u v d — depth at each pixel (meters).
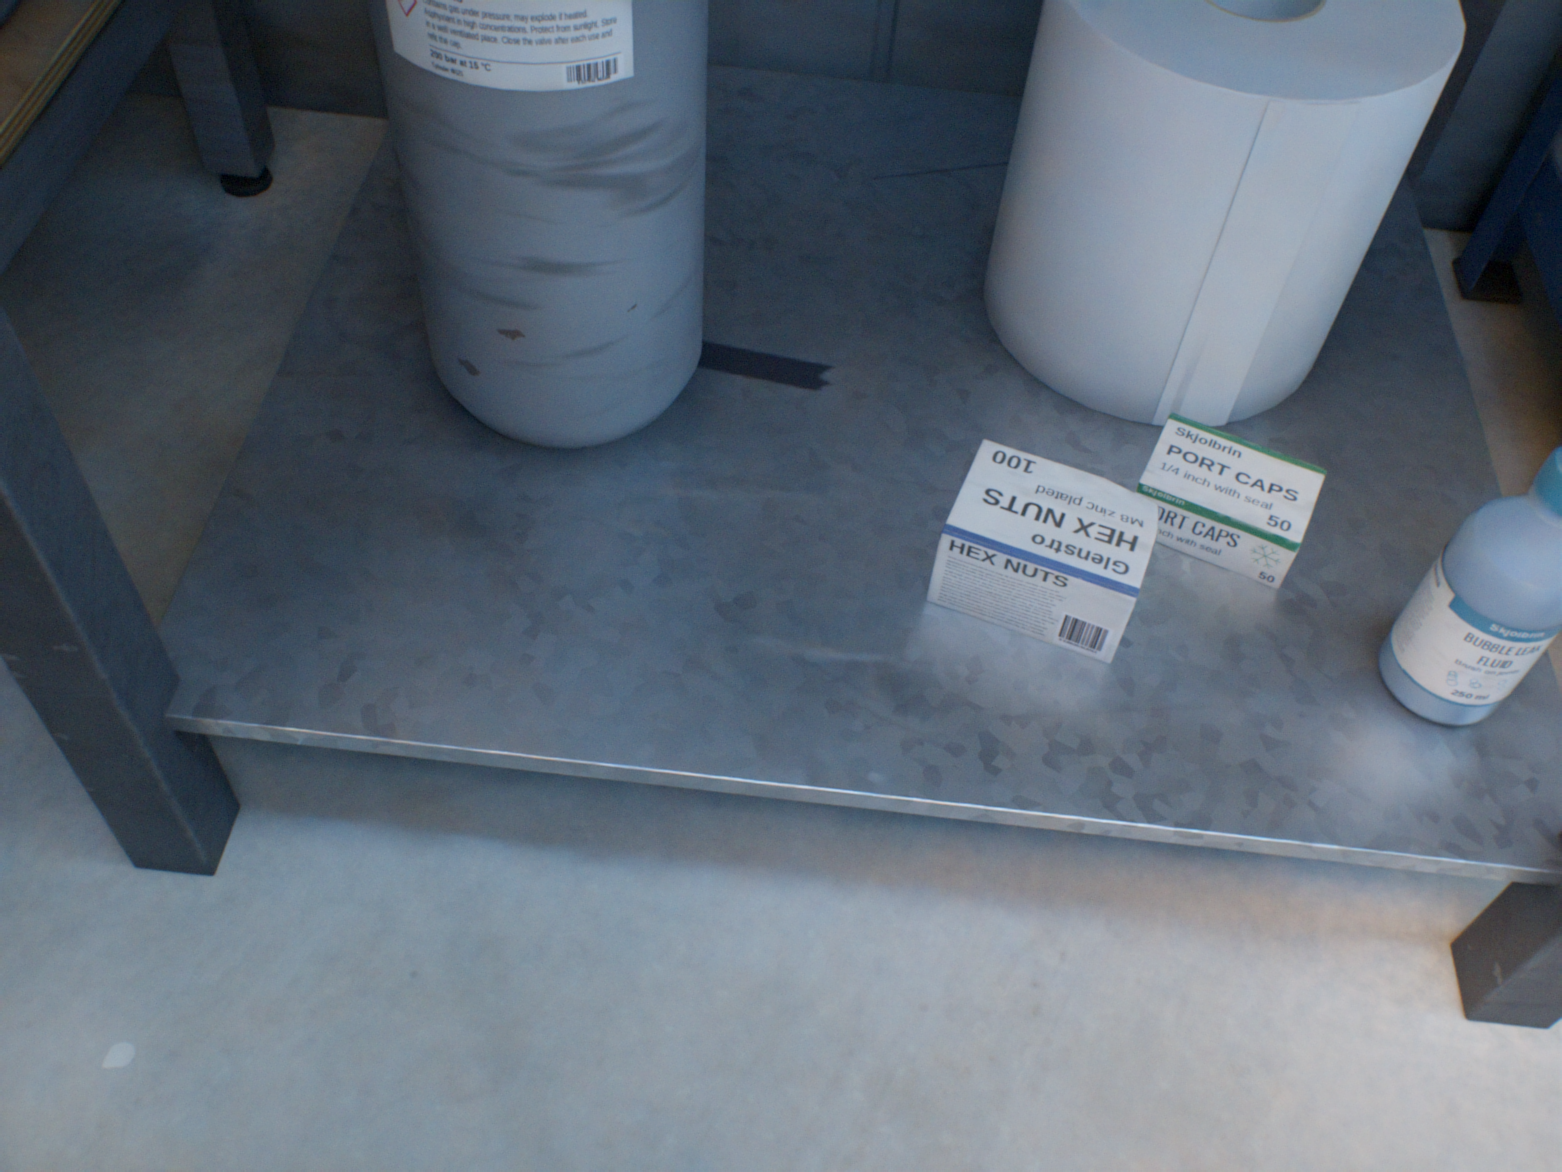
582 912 0.689
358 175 1.034
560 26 0.534
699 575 0.678
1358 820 0.614
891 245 0.840
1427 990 0.688
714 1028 0.657
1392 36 0.642
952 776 0.617
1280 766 0.629
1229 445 0.703
